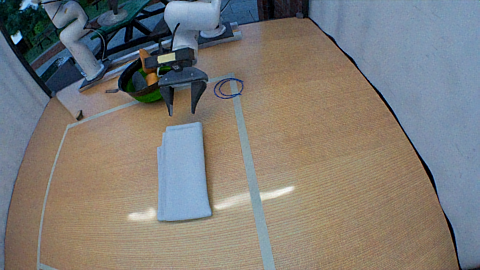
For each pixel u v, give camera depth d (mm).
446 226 283
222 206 427
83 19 631
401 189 373
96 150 581
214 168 486
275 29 861
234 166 482
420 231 303
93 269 345
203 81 463
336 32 727
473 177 217
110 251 377
